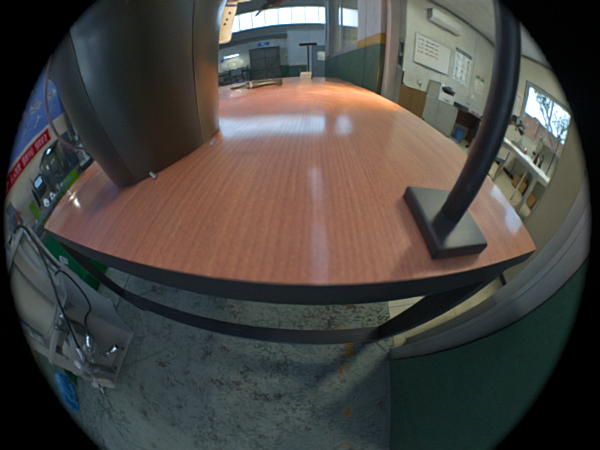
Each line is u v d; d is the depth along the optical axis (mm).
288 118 271
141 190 155
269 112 311
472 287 160
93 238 106
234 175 154
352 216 115
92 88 53
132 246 101
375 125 252
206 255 97
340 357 601
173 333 640
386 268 88
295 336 493
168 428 280
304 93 486
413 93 854
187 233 109
